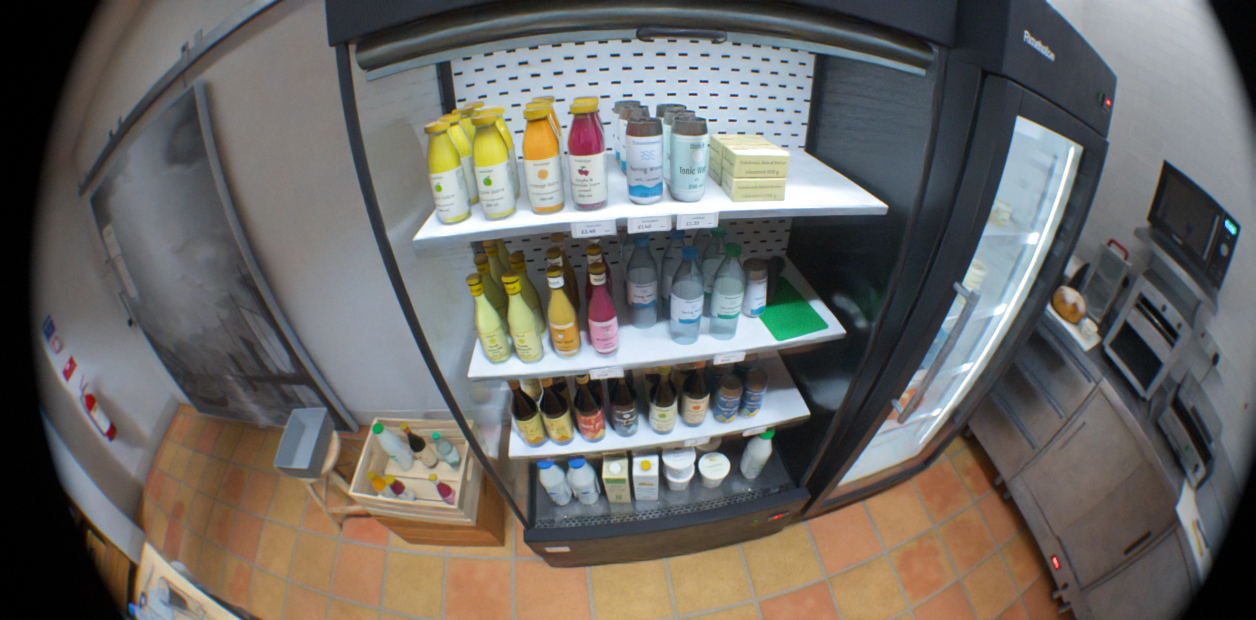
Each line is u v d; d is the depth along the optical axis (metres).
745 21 0.400
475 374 0.725
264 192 0.904
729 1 0.387
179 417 1.259
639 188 0.586
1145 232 0.605
